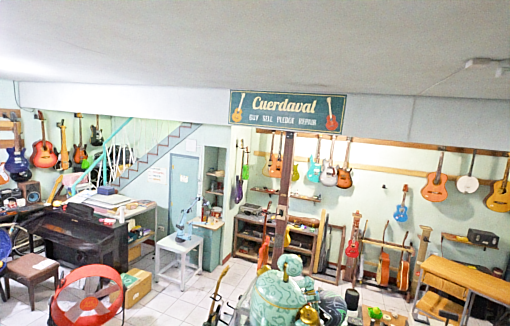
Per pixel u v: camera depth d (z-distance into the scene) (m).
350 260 4.217
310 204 4.640
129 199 4.330
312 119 2.687
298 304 1.445
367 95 2.480
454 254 3.958
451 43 1.028
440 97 2.280
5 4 1.020
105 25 1.175
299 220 4.473
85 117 5.418
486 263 3.828
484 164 3.681
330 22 0.935
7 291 3.198
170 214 4.652
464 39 0.976
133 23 1.119
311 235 4.134
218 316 2.516
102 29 1.236
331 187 4.472
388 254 4.070
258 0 0.817
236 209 4.676
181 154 4.395
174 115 3.271
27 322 2.906
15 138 4.055
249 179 4.991
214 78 2.382
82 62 2.136
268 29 1.056
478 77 1.511
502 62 1.161
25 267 3.103
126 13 1.014
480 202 3.756
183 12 0.959
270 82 2.336
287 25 0.998
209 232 4.050
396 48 1.146
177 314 3.229
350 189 4.367
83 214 3.651
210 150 4.444
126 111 3.533
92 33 1.313
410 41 1.048
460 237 3.728
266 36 1.141
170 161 4.491
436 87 1.906
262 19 0.961
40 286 3.510
